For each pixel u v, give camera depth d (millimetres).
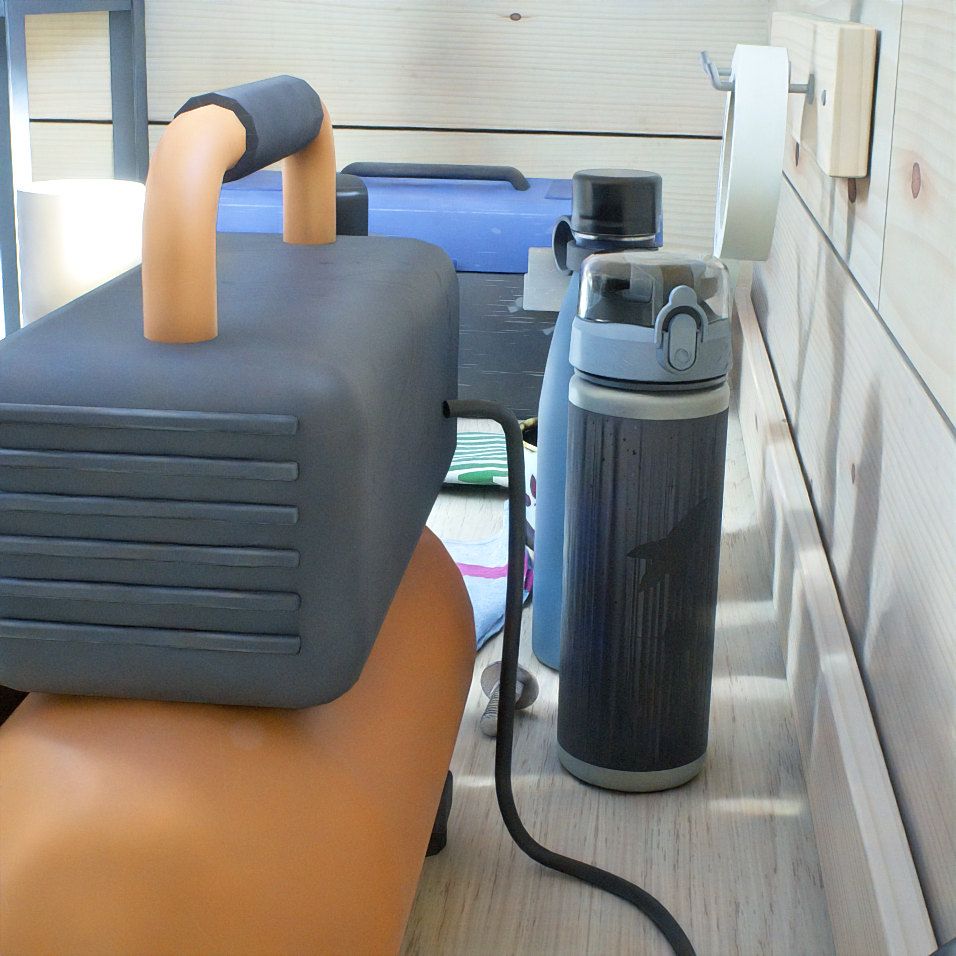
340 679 458
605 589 736
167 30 1650
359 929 476
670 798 759
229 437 436
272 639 447
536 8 1609
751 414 1270
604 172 843
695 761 767
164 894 452
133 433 438
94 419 435
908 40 693
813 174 1077
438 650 609
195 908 453
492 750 804
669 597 733
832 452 904
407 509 535
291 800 466
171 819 453
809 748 763
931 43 635
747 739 820
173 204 449
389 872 483
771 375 1272
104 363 443
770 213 853
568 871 687
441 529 1126
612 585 734
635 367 704
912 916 532
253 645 448
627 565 729
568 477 746
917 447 629
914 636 615
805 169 1134
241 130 483
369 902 478
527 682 836
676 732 754
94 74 1670
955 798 524
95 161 1694
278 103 524
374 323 503
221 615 450
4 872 462
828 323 952
